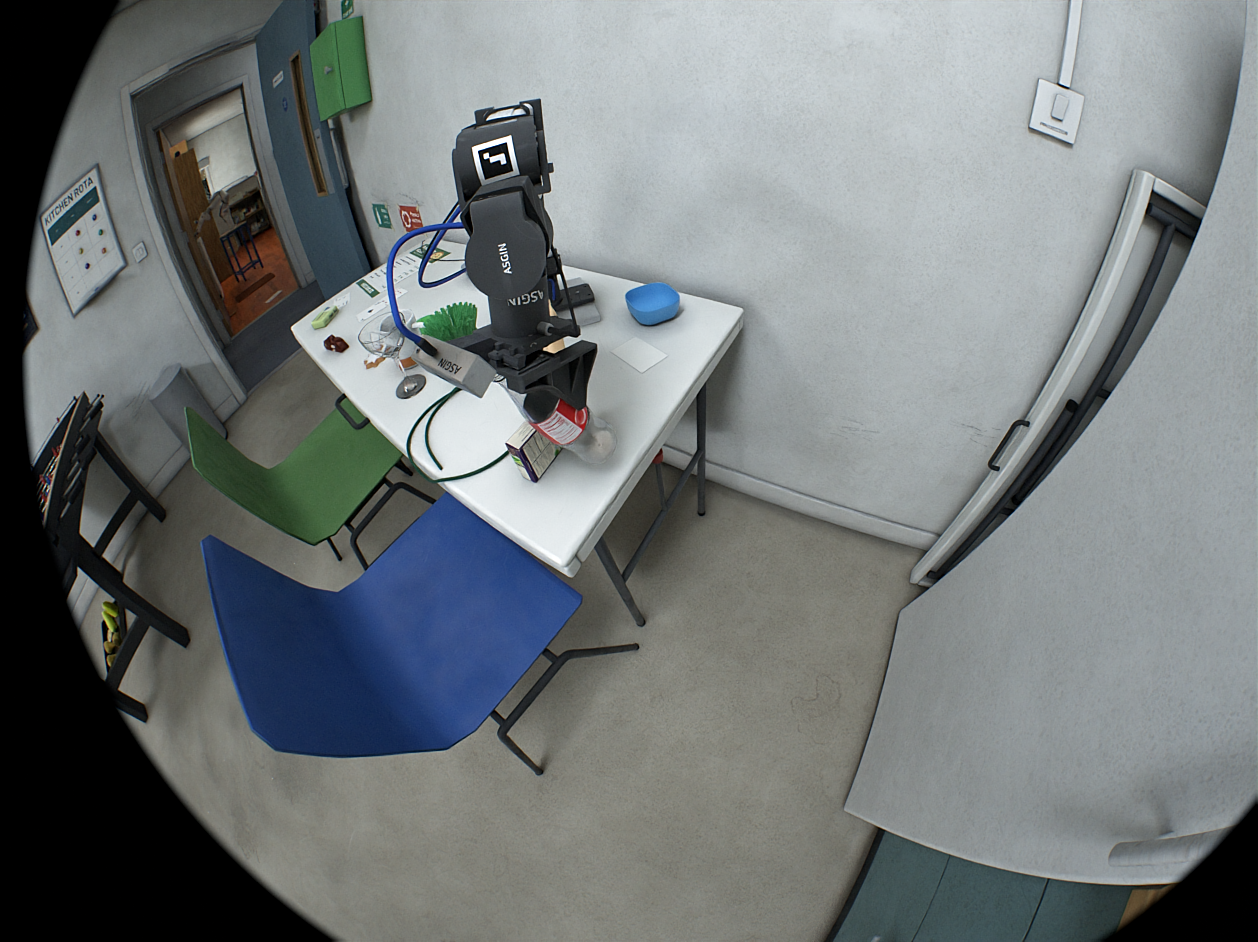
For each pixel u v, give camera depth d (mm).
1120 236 436
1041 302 604
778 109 622
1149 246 420
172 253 755
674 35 598
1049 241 540
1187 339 248
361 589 530
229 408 1264
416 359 278
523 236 241
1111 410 381
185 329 914
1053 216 514
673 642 928
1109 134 387
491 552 670
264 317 2113
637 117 728
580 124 782
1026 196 522
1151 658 157
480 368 265
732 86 626
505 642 534
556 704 752
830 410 974
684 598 1033
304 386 1551
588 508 478
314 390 1538
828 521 1235
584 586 1037
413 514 1131
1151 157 360
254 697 128
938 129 532
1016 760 240
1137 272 452
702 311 835
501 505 466
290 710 164
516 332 323
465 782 513
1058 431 638
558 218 968
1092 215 475
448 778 506
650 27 601
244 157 4780
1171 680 119
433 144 990
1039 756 212
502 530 461
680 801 579
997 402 760
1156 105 308
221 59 875
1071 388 609
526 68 735
